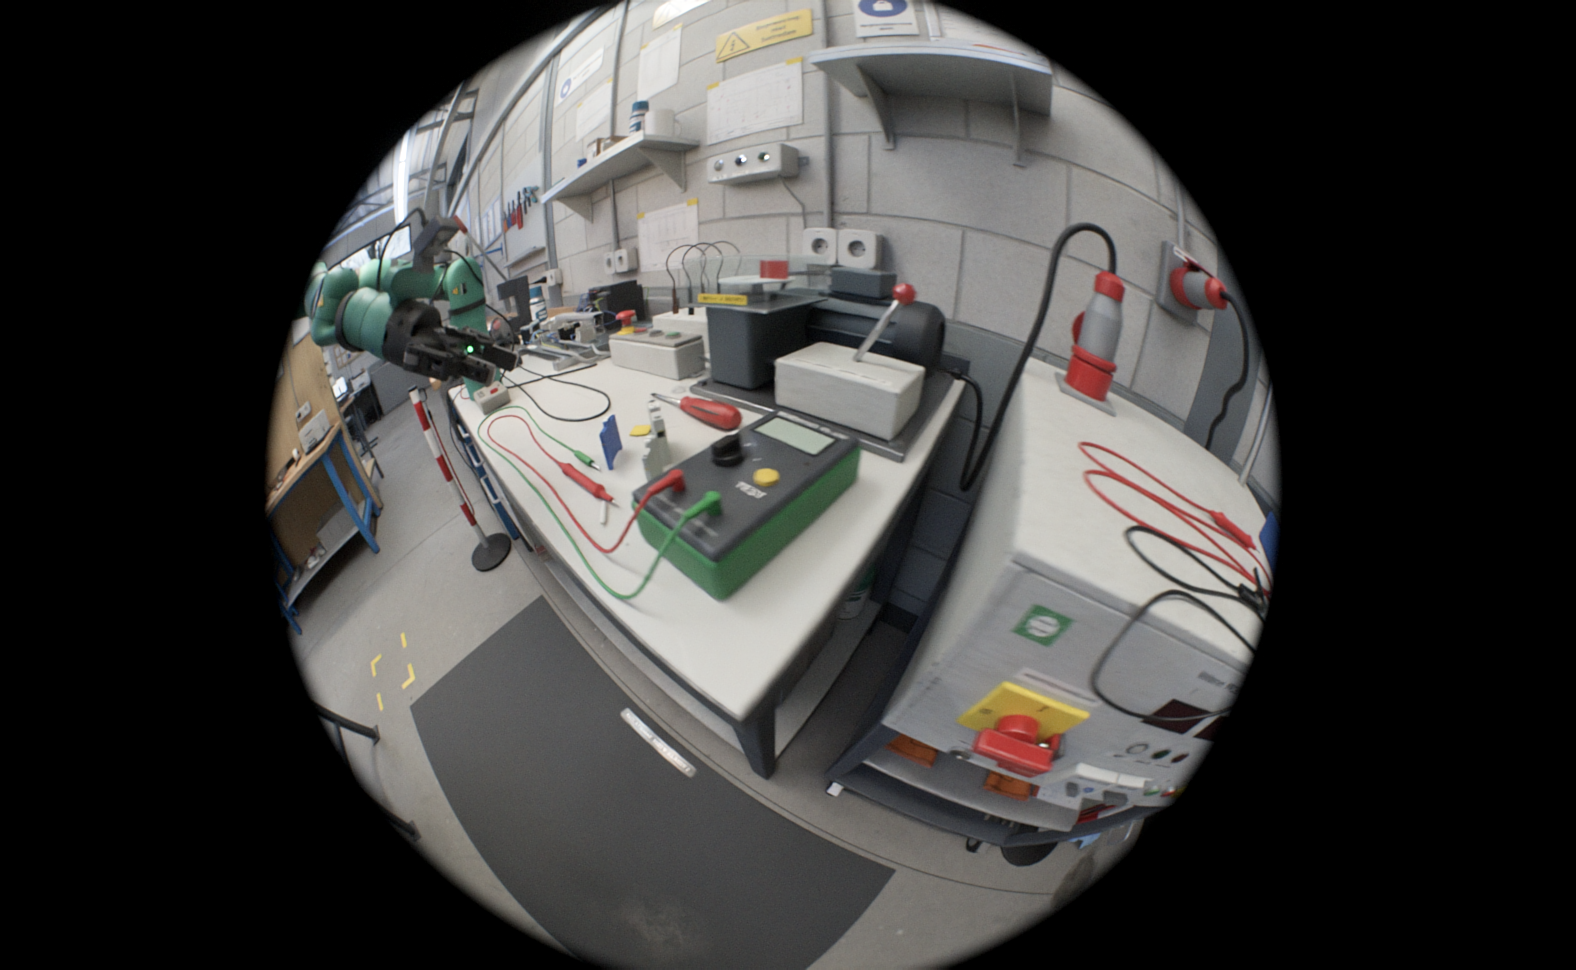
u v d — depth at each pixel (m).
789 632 0.226
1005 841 0.411
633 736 0.846
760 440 0.319
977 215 0.446
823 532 0.300
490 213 1.534
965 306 0.567
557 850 0.479
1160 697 0.102
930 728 0.280
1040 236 0.394
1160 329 0.310
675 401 0.485
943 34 0.176
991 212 0.426
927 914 0.351
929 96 0.324
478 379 0.247
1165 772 0.091
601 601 0.241
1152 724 0.107
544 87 0.637
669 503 0.252
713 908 0.424
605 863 0.490
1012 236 0.429
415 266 0.174
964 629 0.195
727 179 0.611
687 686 0.207
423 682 0.783
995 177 0.375
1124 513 0.159
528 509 0.319
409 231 2.610
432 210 2.766
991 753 0.176
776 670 0.205
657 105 0.590
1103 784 0.144
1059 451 0.221
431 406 3.305
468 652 0.960
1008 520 0.195
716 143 0.617
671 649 0.214
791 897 0.463
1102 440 0.243
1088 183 0.261
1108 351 0.277
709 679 0.198
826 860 0.556
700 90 0.514
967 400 0.667
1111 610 0.121
